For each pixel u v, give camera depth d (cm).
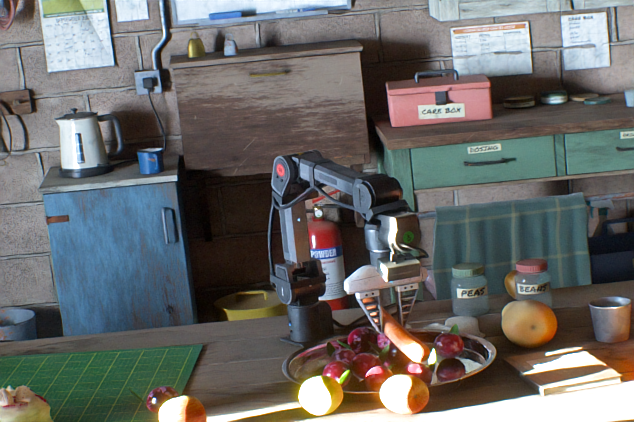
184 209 576.1
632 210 585.0
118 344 346.0
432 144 518.0
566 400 285.0
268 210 577.8
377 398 292.6
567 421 281.8
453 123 538.1
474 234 517.6
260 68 539.9
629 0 539.9
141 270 538.7
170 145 570.6
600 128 519.7
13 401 289.7
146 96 566.2
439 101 536.8
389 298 587.6
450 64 569.3
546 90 573.3
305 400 287.4
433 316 346.0
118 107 566.6
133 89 565.6
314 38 564.6
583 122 519.0
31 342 353.4
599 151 523.4
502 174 523.4
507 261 521.7
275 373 316.2
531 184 580.7
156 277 539.5
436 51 568.1
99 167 543.9
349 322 347.3
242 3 559.2
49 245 576.3
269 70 540.2
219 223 577.9
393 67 568.5
